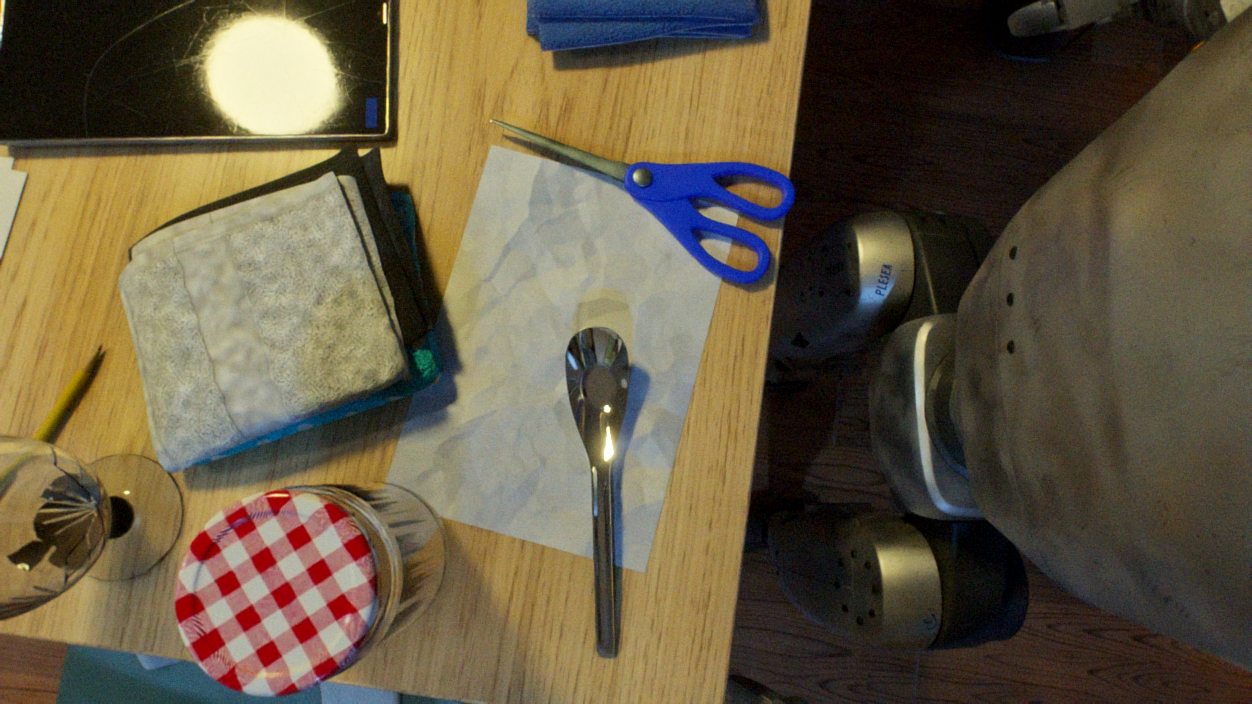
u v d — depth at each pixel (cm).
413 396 49.9
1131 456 24.8
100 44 51.7
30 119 50.8
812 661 121.1
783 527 74.4
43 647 119.7
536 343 50.5
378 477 49.2
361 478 49.2
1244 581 21.6
